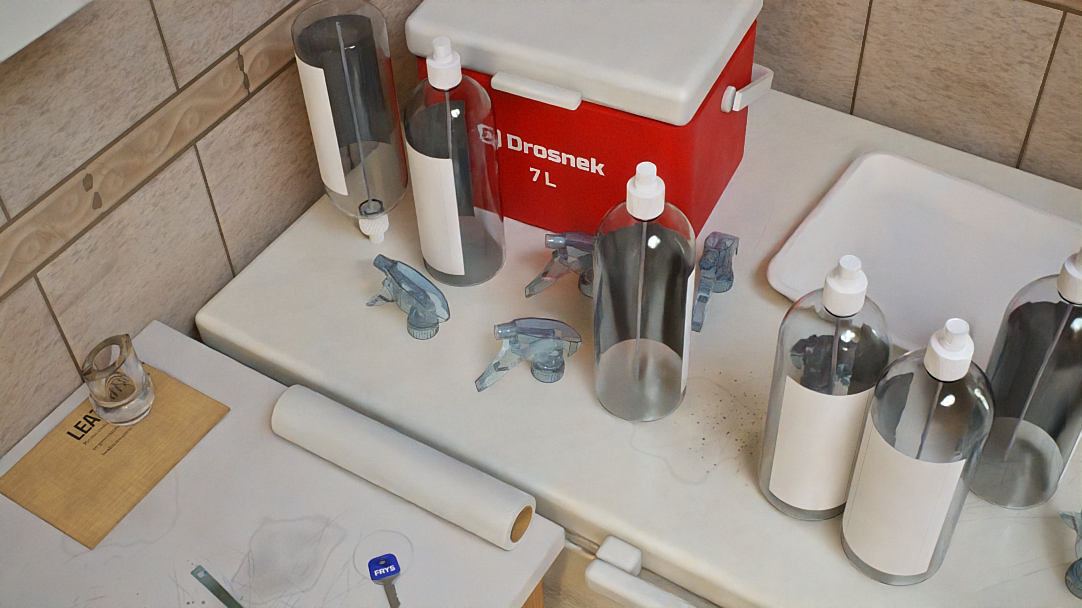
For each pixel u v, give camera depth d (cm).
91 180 114.4
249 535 109.7
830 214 131.0
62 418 119.5
